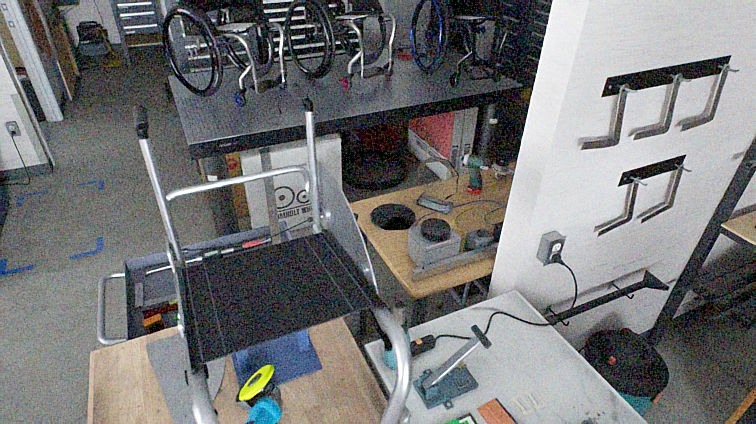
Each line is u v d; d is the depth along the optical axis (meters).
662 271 2.224
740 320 2.119
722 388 2.382
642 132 1.496
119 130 4.682
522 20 5.604
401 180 3.945
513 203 1.614
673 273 2.293
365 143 4.285
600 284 2.018
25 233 3.319
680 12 1.322
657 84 1.445
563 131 1.380
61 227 3.382
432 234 1.739
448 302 2.839
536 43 5.485
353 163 4.212
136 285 1.791
